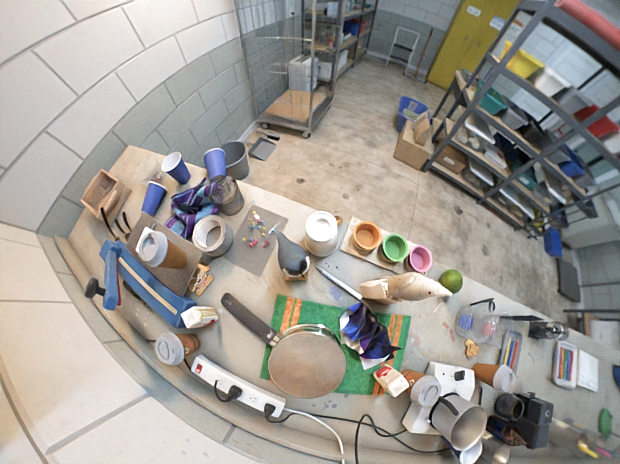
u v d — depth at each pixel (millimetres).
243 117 1561
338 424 338
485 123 1102
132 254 404
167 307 367
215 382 331
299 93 1782
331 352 342
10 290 153
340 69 2196
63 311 237
